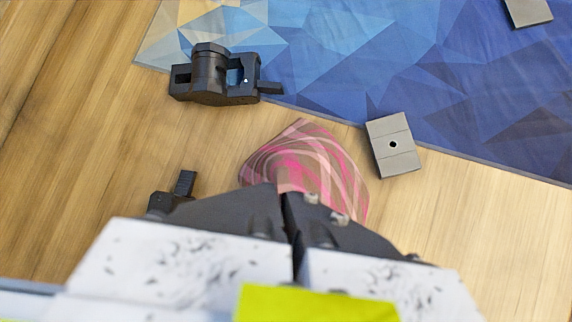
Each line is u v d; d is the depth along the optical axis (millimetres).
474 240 291
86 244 355
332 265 73
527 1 324
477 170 304
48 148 393
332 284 68
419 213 304
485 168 303
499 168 300
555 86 307
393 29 348
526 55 318
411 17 348
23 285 66
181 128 367
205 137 359
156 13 408
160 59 391
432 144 315
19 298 58
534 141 300
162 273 60
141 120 378
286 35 369
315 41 361
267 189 126
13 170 394
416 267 79
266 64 365
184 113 371
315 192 161
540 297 273
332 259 74
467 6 340
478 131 310
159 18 406
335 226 100
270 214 98
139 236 66
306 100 347
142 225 69
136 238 66
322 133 296
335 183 210
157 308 53
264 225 93
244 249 70
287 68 360
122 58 403
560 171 290
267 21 377
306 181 155
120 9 422
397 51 342
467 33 334
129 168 367
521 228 287
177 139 365
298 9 374
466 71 325
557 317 267
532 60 316
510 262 282
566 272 273
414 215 305
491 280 282
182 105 373
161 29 401
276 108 353
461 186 303
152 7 413
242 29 381
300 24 369
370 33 352
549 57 314
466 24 336
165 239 67
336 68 350
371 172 320
